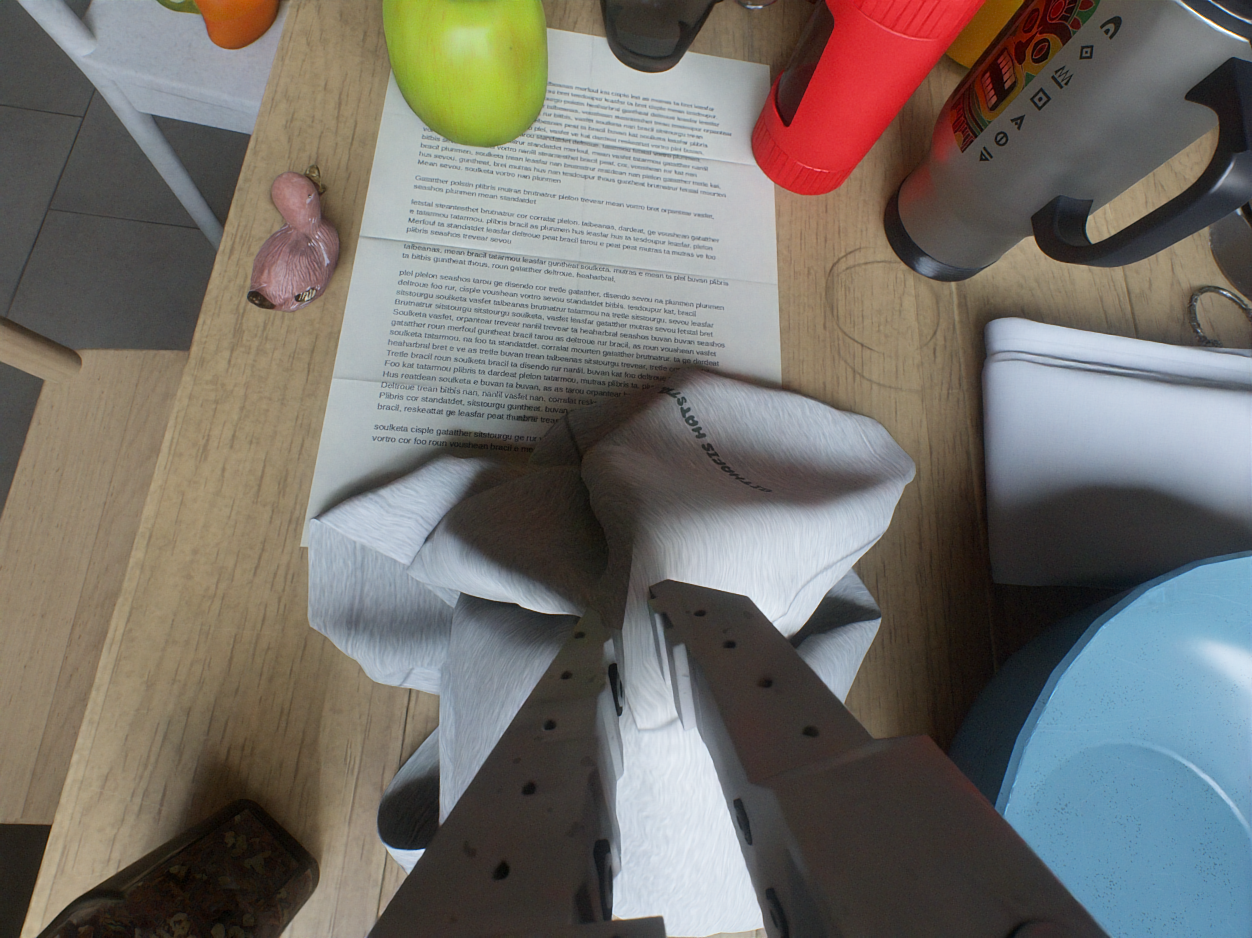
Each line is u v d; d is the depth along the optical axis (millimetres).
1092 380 272
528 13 250
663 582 111
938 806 51
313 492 244
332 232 249
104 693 215
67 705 452
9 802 431
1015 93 225
